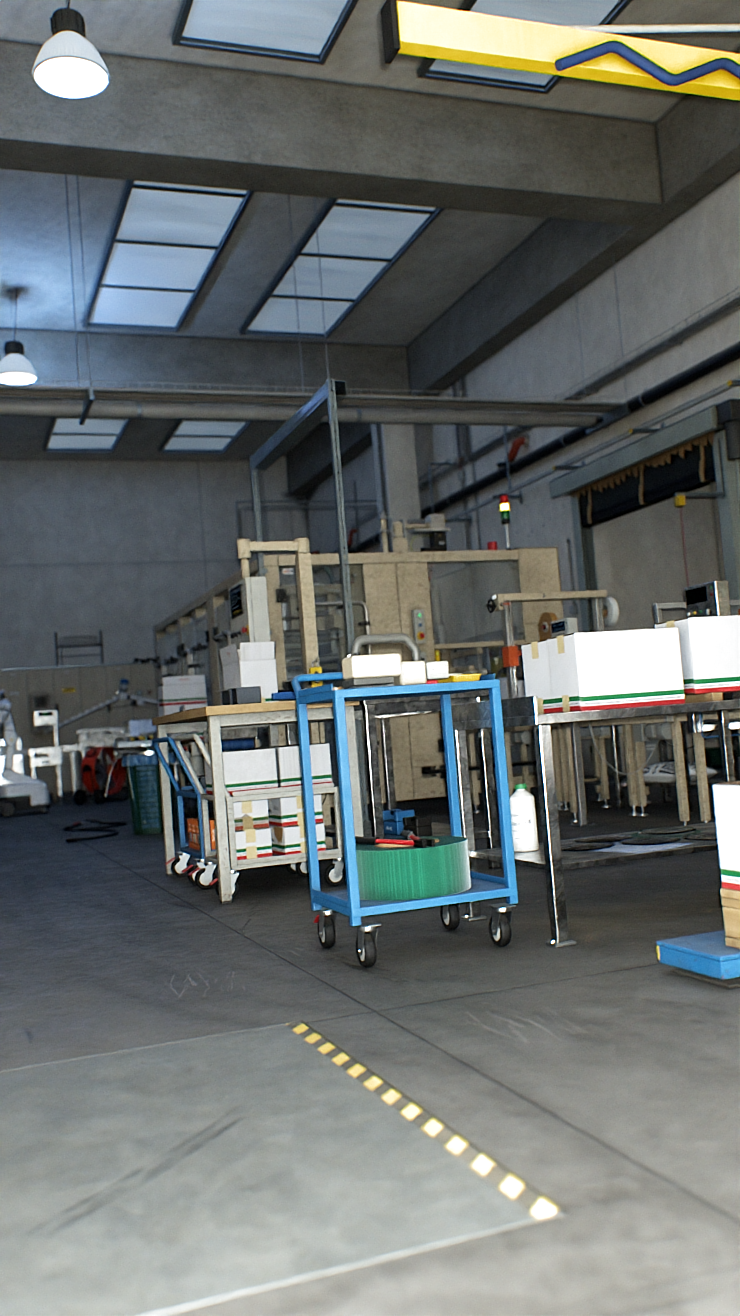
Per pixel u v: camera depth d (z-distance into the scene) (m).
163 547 21.533
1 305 13.682
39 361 14.517
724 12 8.989
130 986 3.413
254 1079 2.384
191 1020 2.935
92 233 11.968
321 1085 2.308
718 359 10.174
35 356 14.505
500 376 14.386
